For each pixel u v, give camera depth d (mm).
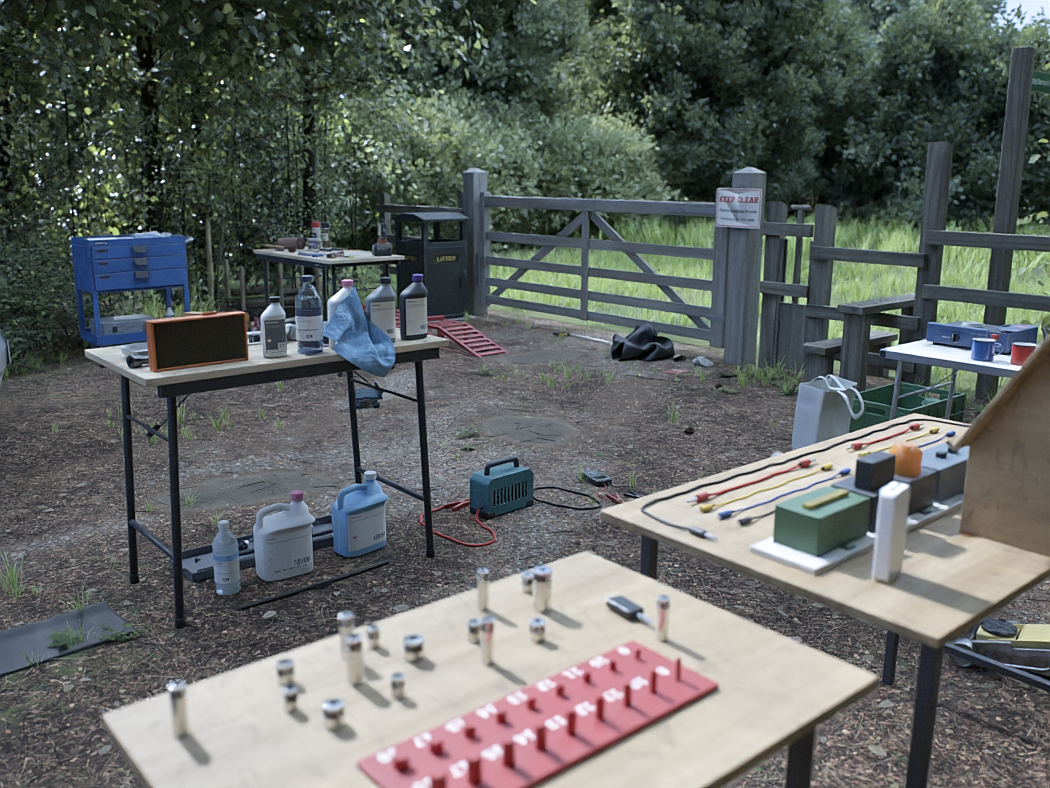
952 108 20908
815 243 6507
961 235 5689
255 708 1140
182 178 9036
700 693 1165
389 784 986
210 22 7981
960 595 1454
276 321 2983
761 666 1243
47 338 6977
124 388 3144
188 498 4042
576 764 1035
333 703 1110
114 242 6979
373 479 3569
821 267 6498
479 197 9332
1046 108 20818
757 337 7852
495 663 1249
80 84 8855
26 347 7282
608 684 1183
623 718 1109
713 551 1625
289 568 3320
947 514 1804
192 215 10121
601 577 1518
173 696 1067
